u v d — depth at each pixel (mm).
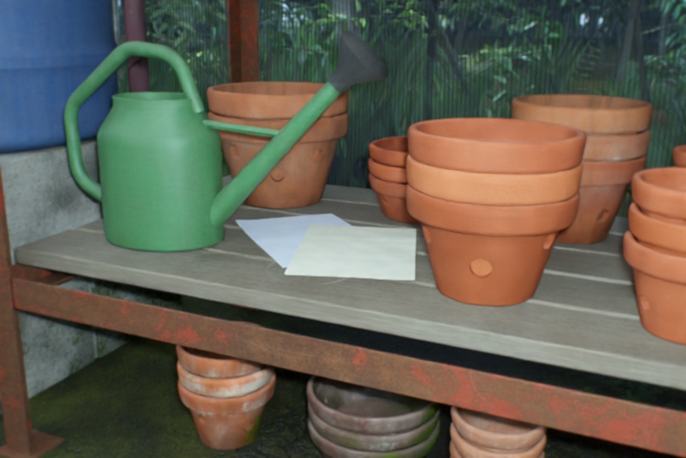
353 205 1159
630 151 909
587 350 664
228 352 782
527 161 680
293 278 835
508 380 658
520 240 717
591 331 702
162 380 1164
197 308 1449
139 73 1559
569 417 643
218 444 977
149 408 1081
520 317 733
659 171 717
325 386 970
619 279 842
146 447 983
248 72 1362
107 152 906
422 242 972
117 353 1254
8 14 1001
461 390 680
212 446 983
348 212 1118
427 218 733
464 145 686
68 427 1028
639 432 621
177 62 896
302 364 746
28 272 957
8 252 929
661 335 683
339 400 985
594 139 898
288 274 844
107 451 973
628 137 901
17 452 963
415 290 802
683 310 657
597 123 890
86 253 914
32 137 1058
